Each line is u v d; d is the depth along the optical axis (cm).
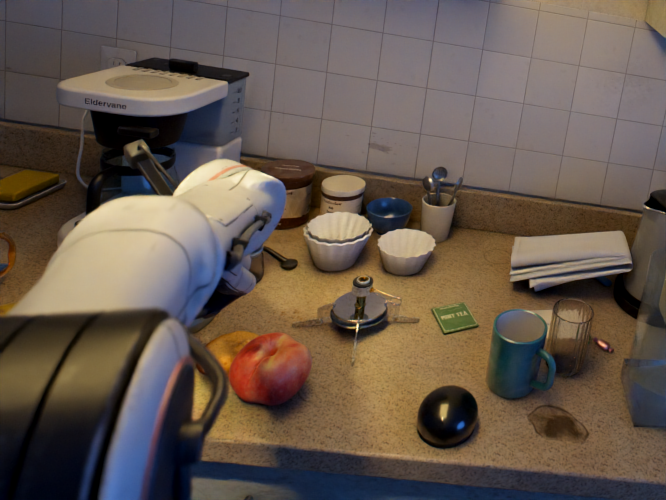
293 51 123.7
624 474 75.1
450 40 125.5
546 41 127.0
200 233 33.0
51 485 17.5
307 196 118.9
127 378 20.3
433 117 128.4
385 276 107.5
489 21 125.4
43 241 99.4
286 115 126.1
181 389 22.3
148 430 20.0
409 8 123.7
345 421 75.2
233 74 112.9
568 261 111.7
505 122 129.7
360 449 71.7
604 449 78.4
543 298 109.8
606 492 74.6
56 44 120.2
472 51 126.3
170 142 100.3
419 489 75.6
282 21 122.4
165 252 29.9
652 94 130.8
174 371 22.3
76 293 25.0
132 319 22.0
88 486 17.9
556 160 132.1
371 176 127.6
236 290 68.4
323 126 127.0
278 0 121.6
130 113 92.3
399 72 126.0
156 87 97.6
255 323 89.5
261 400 72.6
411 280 107.7
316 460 70.9
